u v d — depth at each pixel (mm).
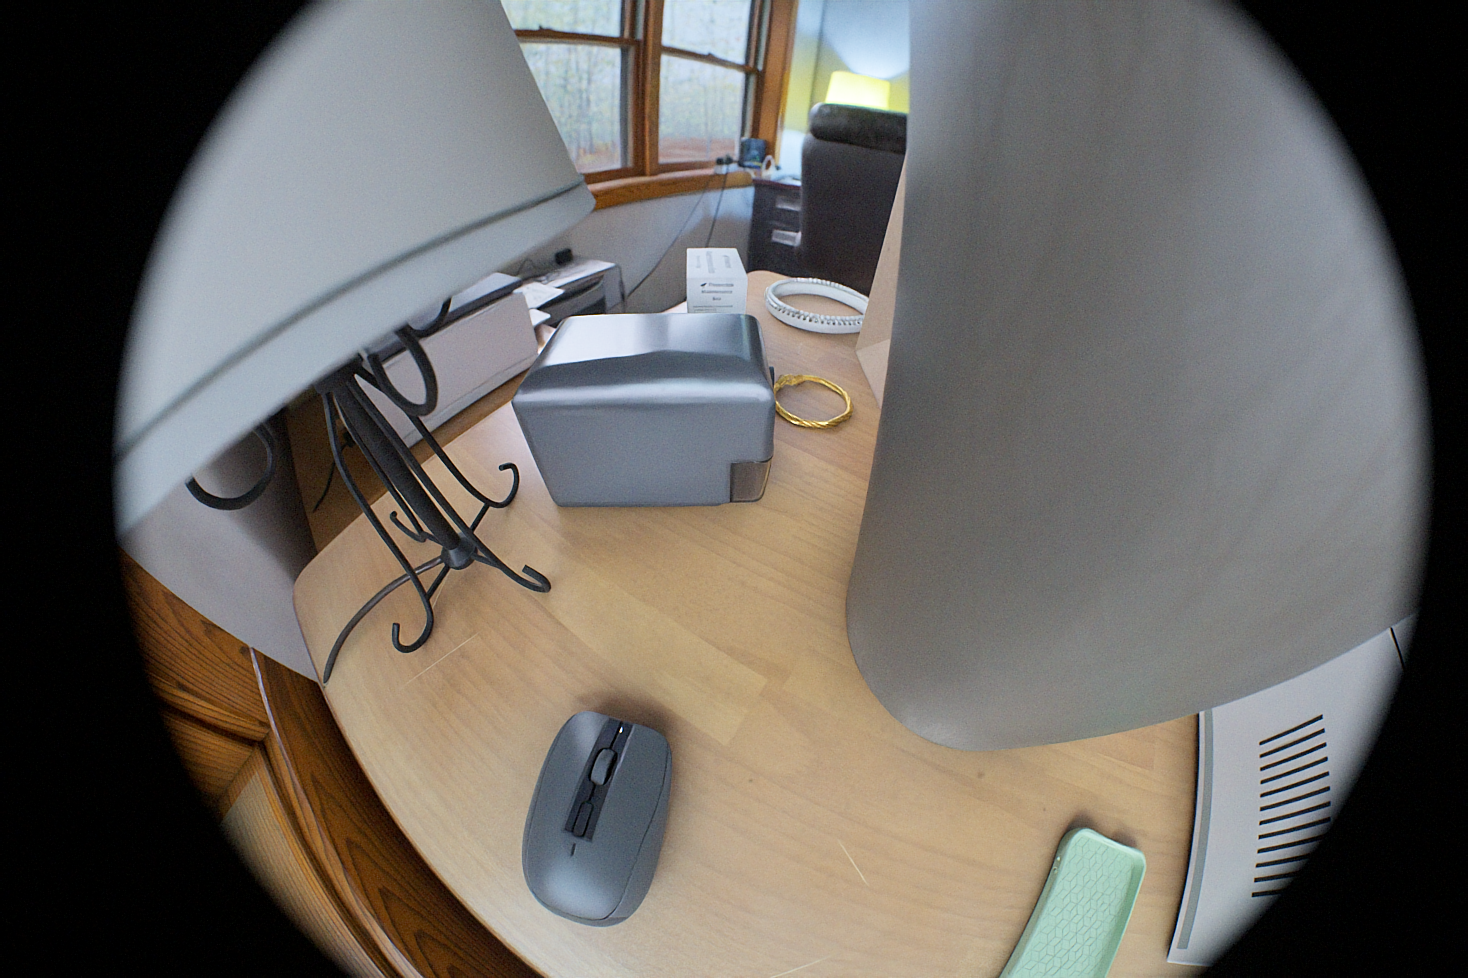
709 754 163
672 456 227
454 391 440
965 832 137
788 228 1819
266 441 72
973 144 55
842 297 544
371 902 53
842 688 193
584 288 1107
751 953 94
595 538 241
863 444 332
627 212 1365
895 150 968
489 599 199
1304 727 67
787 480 294
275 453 77
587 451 216
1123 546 57
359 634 158
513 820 120
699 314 236
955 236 70
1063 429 61
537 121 72
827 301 548
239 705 67
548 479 228
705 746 165
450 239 53
